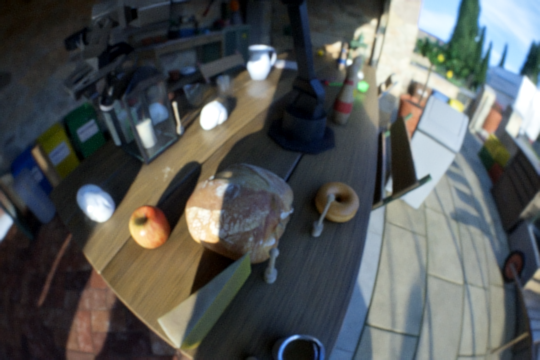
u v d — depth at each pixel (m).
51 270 0.807
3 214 0.927
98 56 0.198
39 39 0.628
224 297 0.246
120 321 0.751
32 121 0.992
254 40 4.384
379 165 0.597
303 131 0.546
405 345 0.723
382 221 1.324
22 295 0.549
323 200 0.391
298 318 0.272
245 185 0.322
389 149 1.980
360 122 0.719
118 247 0.325
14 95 0.649
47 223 1.053
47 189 1.204
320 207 0.397
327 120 0.701
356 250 0.357
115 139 0.540
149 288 0.283
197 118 0.668
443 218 1.350
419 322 0.804
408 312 0.861
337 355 0.741
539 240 0.694
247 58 3.503
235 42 2.980
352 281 0.315
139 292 0.274
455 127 0.939
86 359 0.511
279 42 4.707
